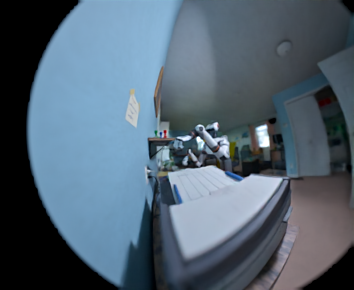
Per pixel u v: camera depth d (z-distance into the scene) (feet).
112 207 0.232
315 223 0.961
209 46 2.940
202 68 4.209
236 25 1.986
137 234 0.338
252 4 1.129
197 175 1.167
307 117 4.618
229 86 5.964
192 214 0.369
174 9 0.859
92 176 0.171
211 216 0.350
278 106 6.709
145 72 0.919
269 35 2.149
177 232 0.231
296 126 5.428
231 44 2.847
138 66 0.626
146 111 1.484
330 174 2.670
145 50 0.642
